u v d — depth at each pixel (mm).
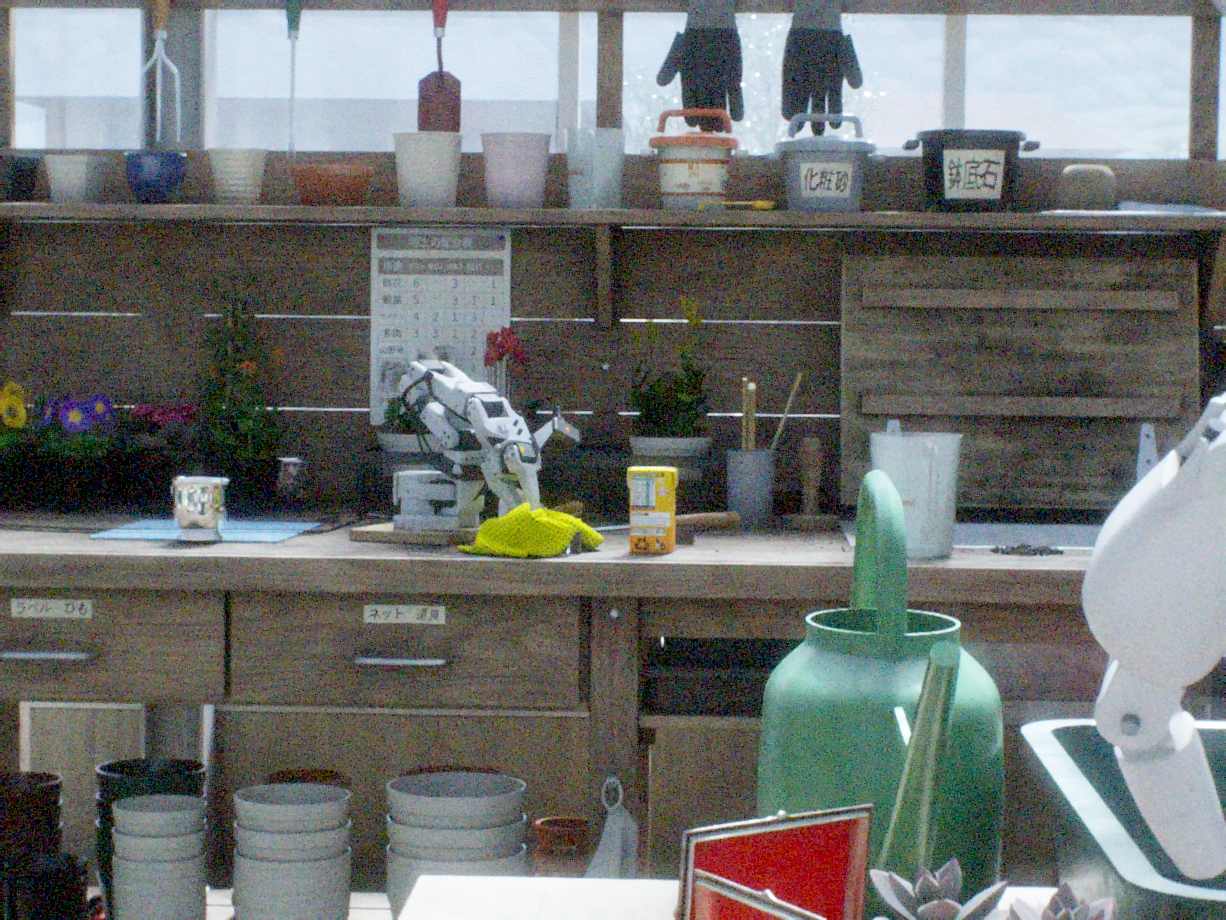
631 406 4008
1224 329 3963
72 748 4244
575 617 3269
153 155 3862
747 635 3282
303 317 4022
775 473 4006
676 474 3305
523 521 3233
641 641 3982
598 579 3207
